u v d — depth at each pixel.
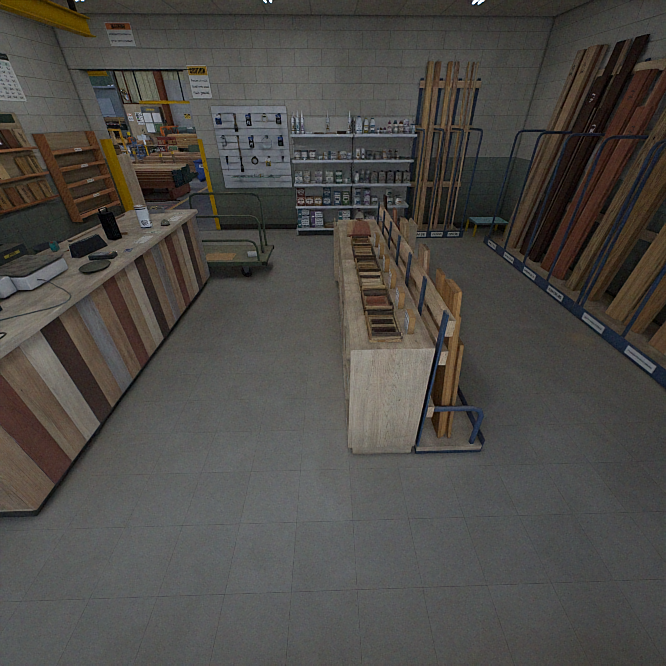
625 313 3.210
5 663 1.266
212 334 3.181
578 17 4.142
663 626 1.357
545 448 2.086
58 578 1.499
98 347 2.123
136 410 2.357
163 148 18.106
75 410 1.923
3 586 1.473
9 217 3.833
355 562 1.552
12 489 1.545
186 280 3.438
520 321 3.381
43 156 4.283
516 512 1.748
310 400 2.440
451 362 1.717
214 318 3.433
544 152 4.443
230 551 1.592
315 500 1.803
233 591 1.458
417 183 5.245
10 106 3.867
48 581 1.489
